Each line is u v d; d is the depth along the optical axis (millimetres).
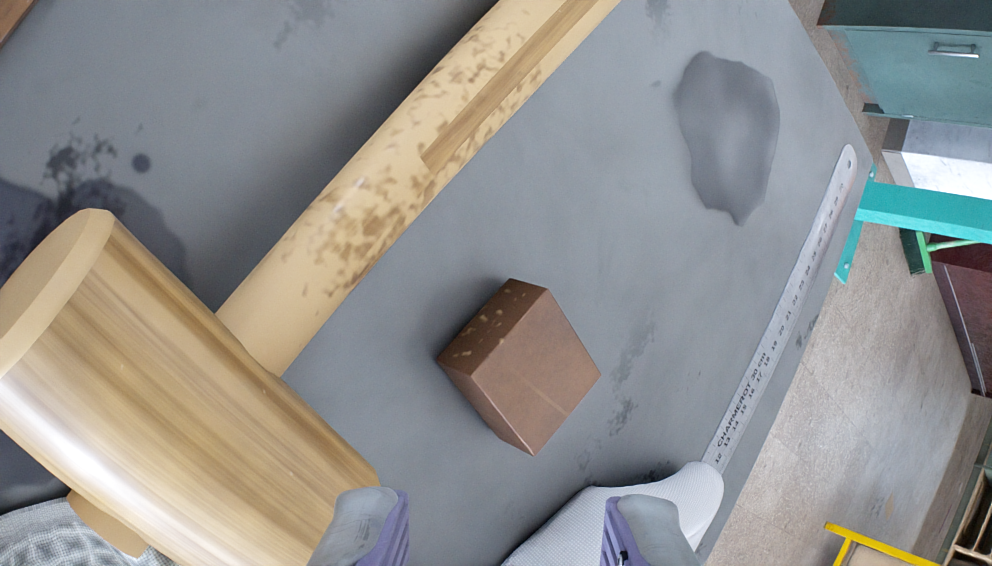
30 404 132
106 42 174
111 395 139
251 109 204
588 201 290
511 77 218
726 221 350
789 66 365
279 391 180
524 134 265
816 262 414
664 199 318
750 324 380
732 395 382
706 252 344
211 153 199
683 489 325
